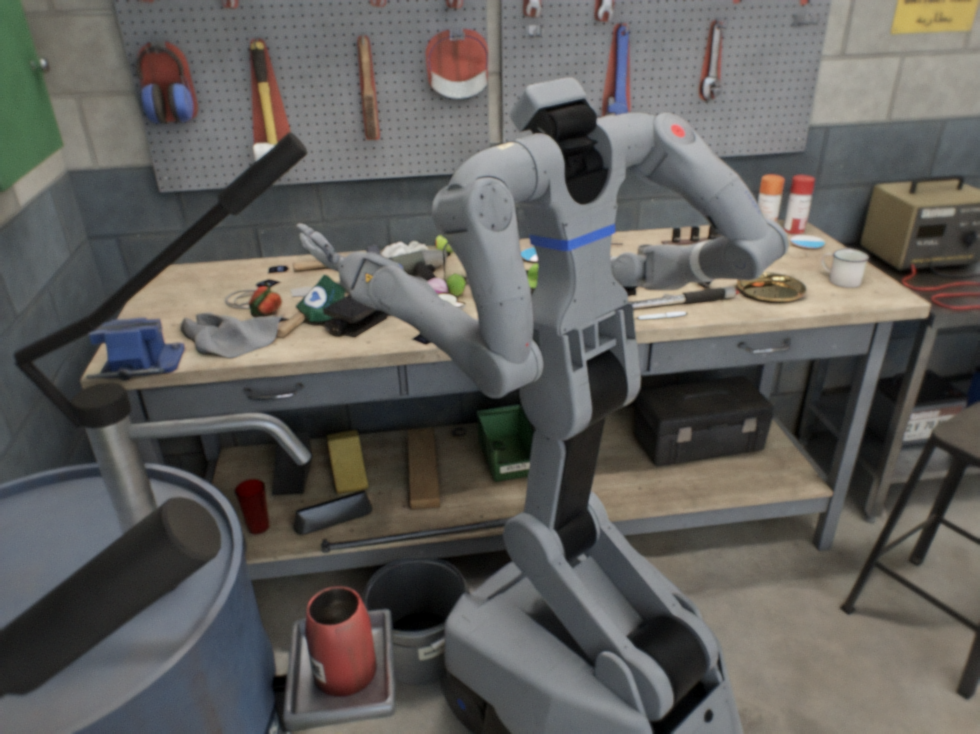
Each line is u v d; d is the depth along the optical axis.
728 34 2.218
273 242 2.358
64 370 2.031
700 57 2.239
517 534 1.733
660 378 2.820
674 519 2.339
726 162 2.437
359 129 2.204
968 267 2.438
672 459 2.489
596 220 1.370
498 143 2.304
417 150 2.257
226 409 1.914
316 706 1.222
